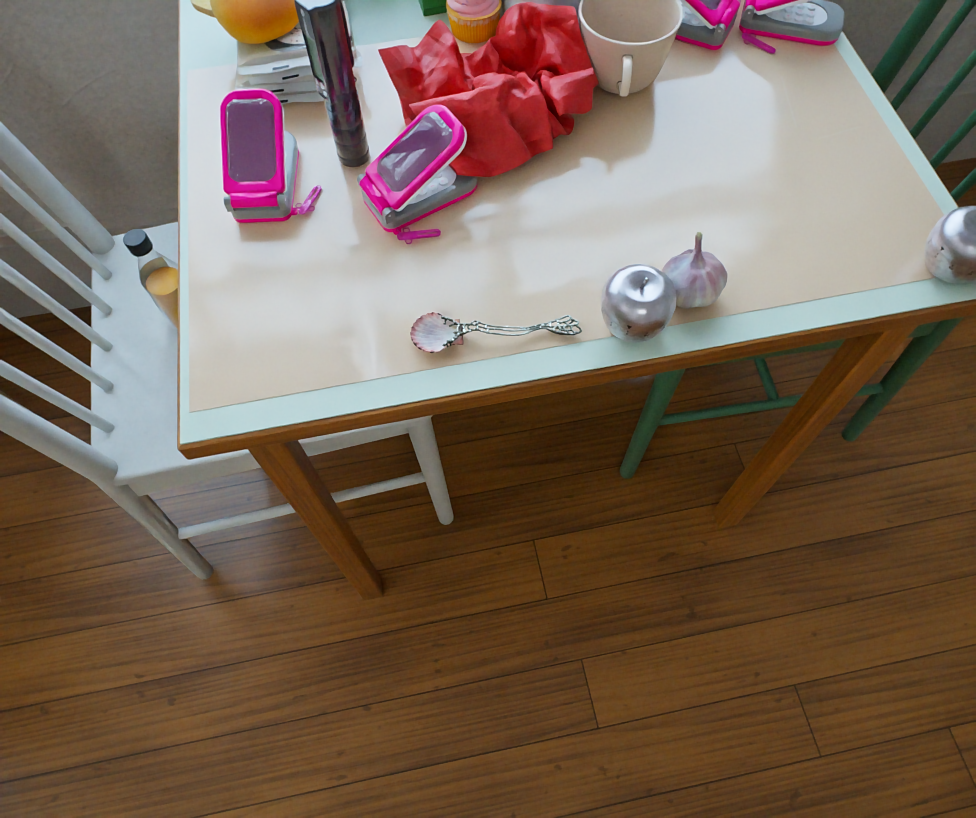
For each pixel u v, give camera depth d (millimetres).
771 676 1202
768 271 671
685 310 652
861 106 769
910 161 732
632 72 740
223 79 808
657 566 1291
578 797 1125
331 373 628
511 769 1145
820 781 1129
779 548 1302
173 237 1078
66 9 1041
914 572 1278
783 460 1046
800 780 1130
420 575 1292
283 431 608
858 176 723
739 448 1395
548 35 742
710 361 650
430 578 1289
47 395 828
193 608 1272
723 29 788
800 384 1457
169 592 1286
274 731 1177
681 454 1391
